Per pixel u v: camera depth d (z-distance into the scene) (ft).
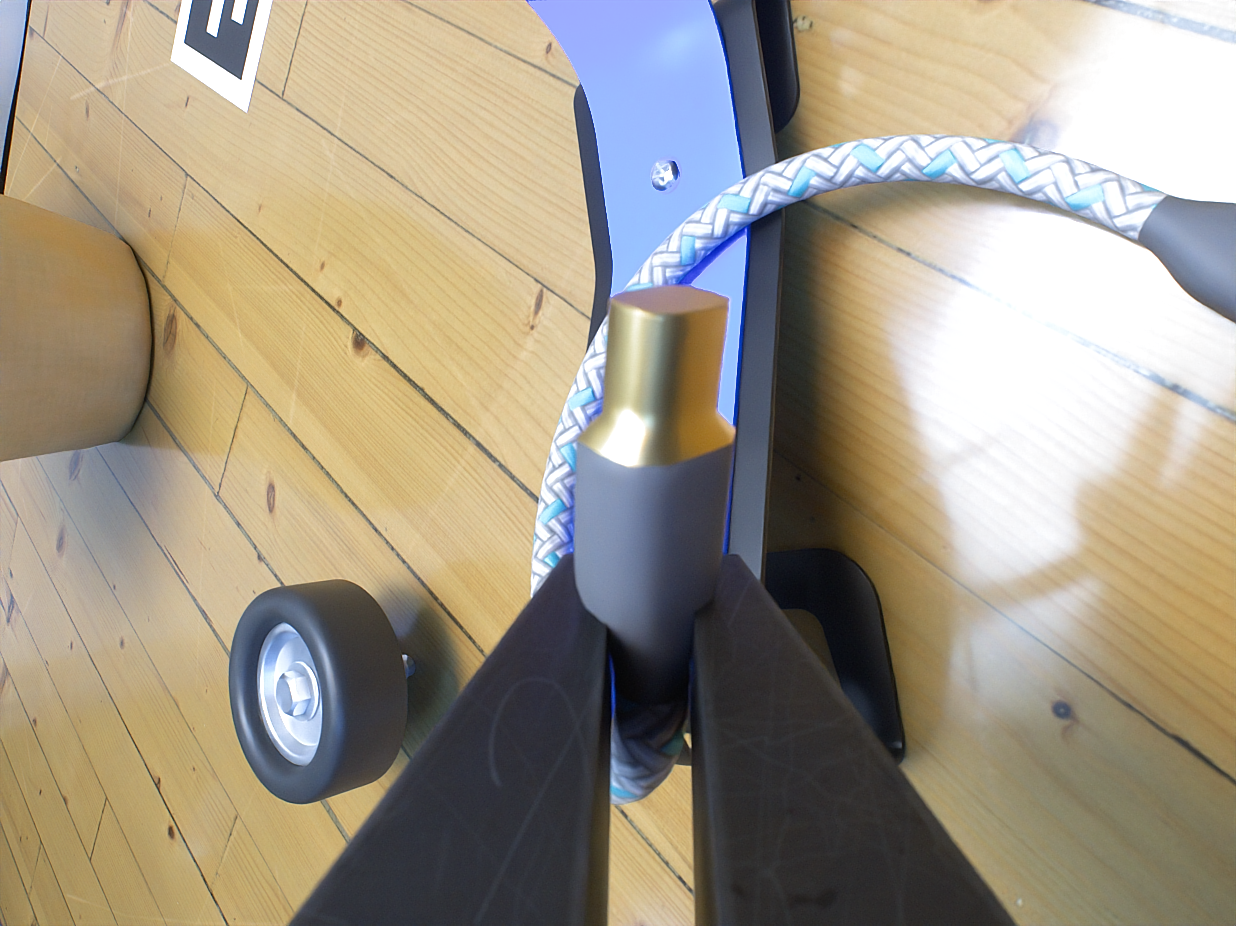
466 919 0.177
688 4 0.585
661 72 0.615
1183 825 0.482
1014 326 0.531
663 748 0.303
